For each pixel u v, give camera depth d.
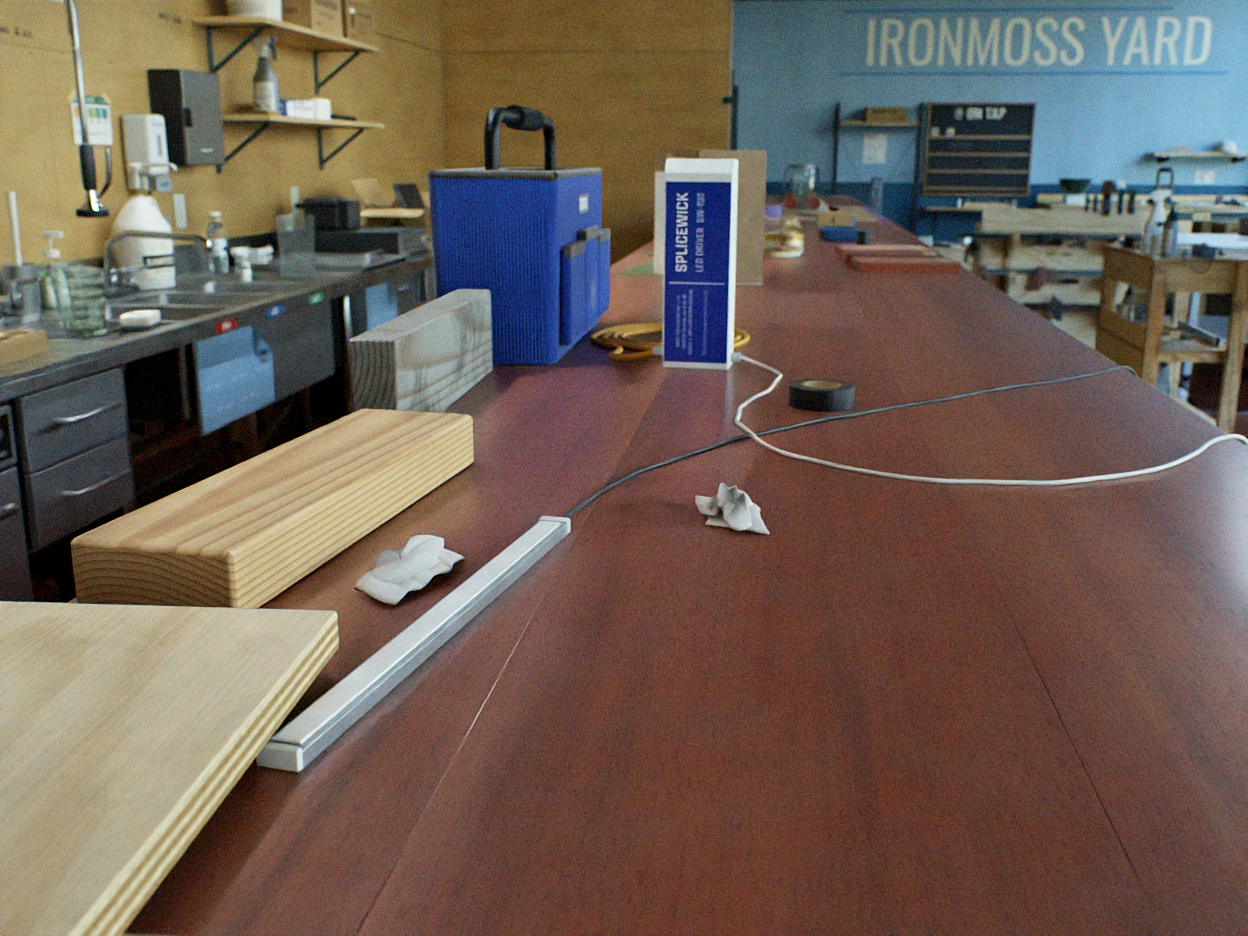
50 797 0.372
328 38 4.691
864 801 0.430
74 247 3.515
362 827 0.412
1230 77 11.241
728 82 6.966
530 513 0.773
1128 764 0.458
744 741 0.474
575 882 0.381
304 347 3.682
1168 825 0.416
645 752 0.465
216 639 0.493
